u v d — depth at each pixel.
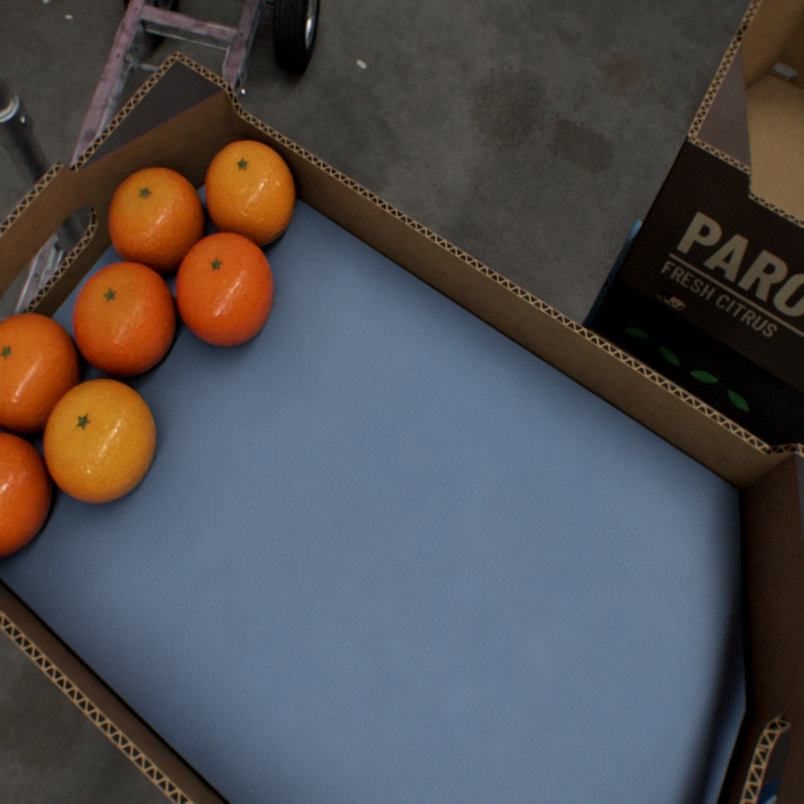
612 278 0.949
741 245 0.503
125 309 0.384
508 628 0.366
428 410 0.414
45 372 0.377
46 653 0.328
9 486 0.350
